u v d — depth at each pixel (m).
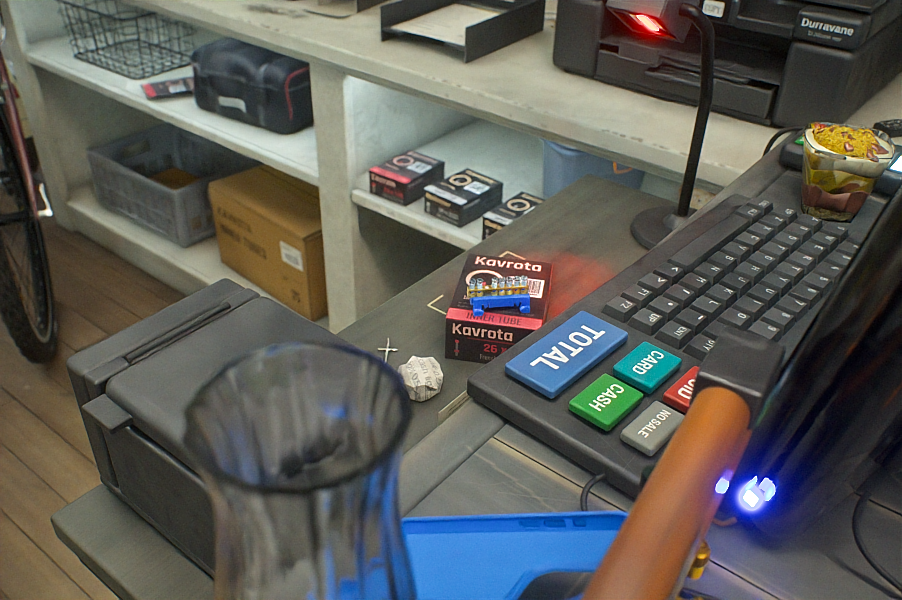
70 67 2.069
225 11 1.518
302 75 1.719
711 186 1.057
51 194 2.428
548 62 1.322
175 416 0.516
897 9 1.093
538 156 1.695
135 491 0.595
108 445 0.588
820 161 0.732
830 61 1.026
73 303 2.157
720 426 0.336
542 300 0.782
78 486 1.643
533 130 1.198
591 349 0.554
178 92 1.936
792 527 0.435
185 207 2.149
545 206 1.039
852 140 0.731
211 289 0.643
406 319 0.834
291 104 1.721
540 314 0.763
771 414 0.409
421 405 0.728
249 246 1.998
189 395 0.532
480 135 1.778
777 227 0.709
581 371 0.538
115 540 0.602
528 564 0.382
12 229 2.463
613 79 1.231
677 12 0.804
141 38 2.271
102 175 2.314
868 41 1.053
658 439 0.485
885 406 0.367
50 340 1.938
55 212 2.468
